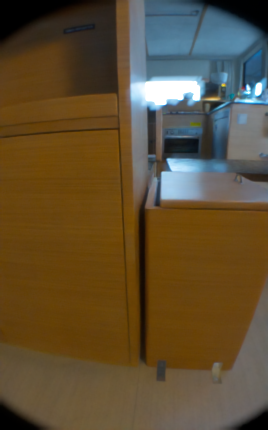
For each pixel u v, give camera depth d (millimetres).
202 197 334
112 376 492
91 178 297
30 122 277
